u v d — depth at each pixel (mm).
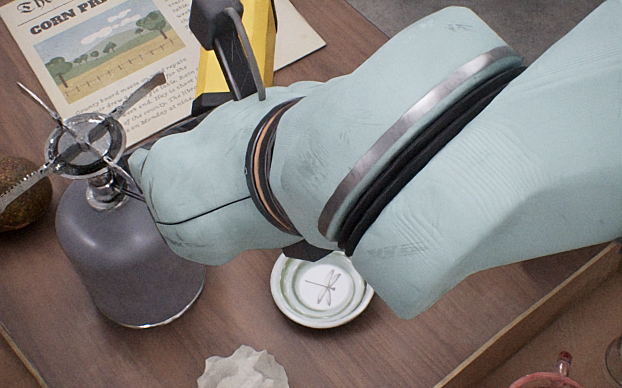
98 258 785
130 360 868
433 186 271
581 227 277
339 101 280
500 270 885
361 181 281
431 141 276
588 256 885
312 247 434
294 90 430
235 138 402
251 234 413
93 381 860
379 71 278
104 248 782
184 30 1089
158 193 418
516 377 822
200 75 813
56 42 1096
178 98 1033
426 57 279
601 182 264
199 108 787
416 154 277
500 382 821
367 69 279
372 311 874
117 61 1071
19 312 906
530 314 784
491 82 281
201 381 797
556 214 274
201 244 414
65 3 1131
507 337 785
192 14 423
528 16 2047
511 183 266
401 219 276
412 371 838
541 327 831
